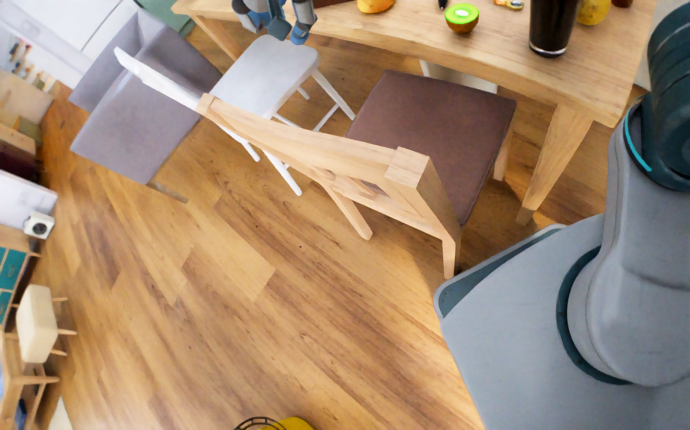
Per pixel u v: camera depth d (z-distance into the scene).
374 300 1.133
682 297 0.183
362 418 1.011
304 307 1.223
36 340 1.493
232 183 1.576
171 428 1.274
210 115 0.452
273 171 1.494
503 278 0.321
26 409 1.687
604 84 0.344
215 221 1.541
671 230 0.203
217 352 1.306
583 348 0.243
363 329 1.114
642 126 0.227
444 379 0.961
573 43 0.377
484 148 0.691
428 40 0.471
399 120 0.791
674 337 0.180
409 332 1.053
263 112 0.989
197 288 1.457
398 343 1.054
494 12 0.444
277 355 1.200
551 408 0.261
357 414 1.021
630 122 0.241
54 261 2.247
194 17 1.038
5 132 2.841
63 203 2.491
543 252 0.313
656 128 0.170
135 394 1.422
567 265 0.299
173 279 1.540
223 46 1.200
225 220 1.516
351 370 1.081
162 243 1.658
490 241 1.046
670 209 0.208
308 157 0.395
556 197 1.000
